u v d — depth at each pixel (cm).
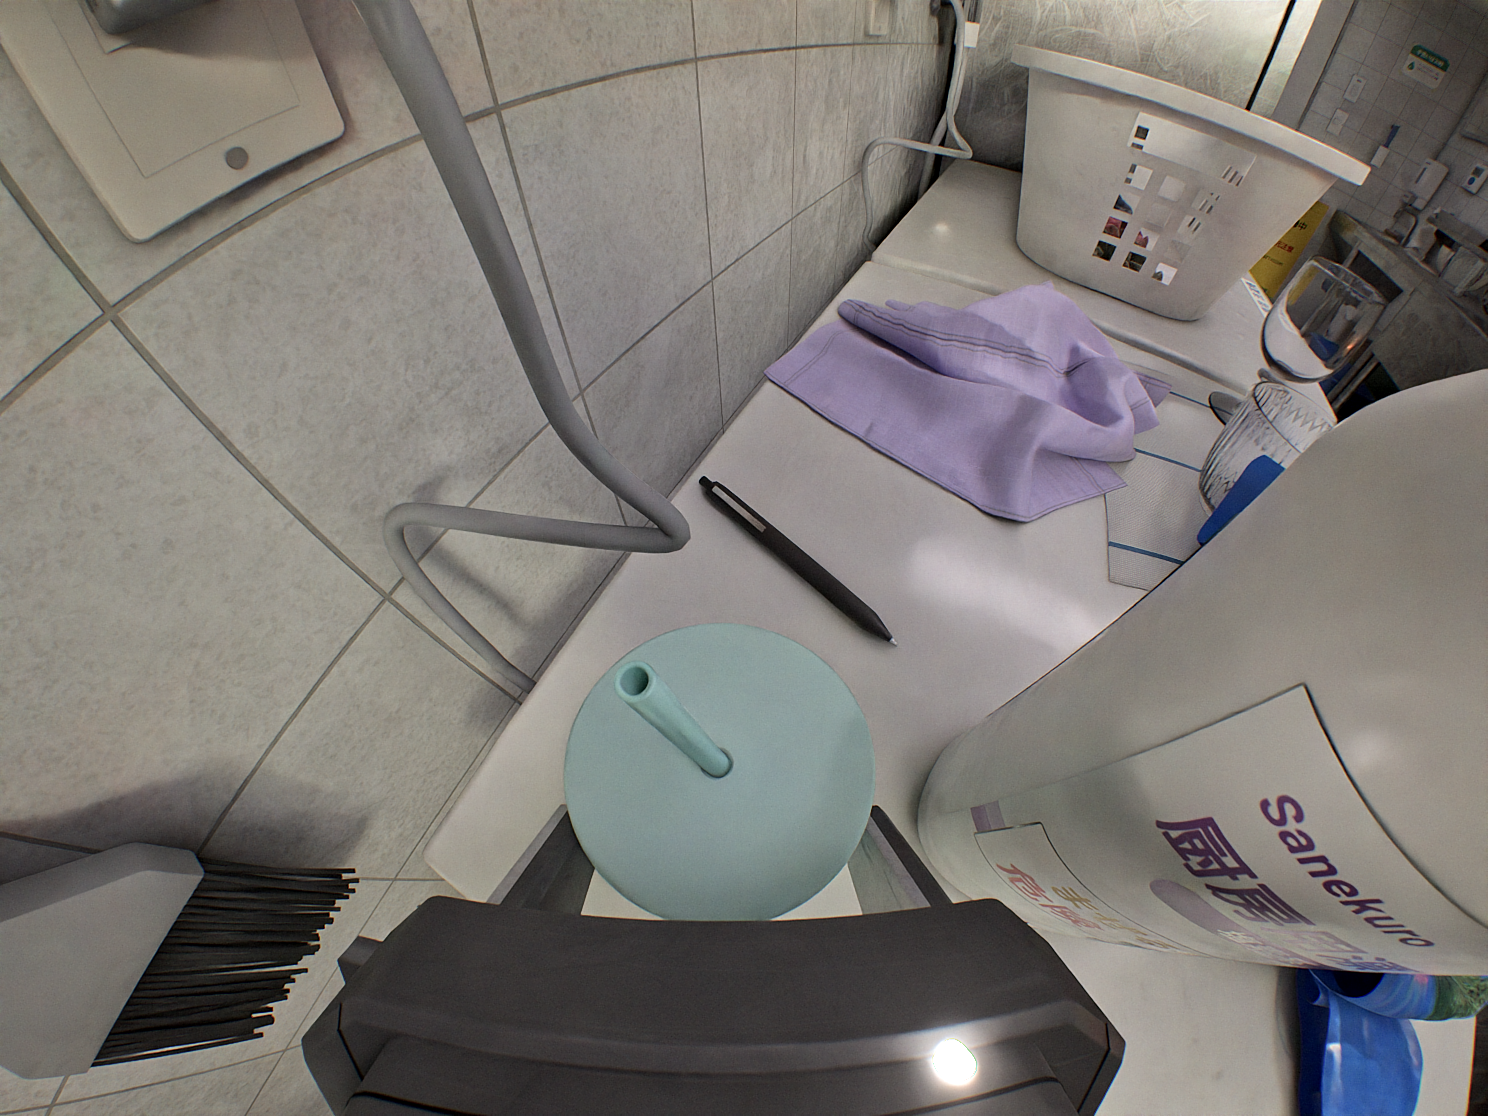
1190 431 31.0
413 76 5.5
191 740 12.4
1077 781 8.2
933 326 31.0
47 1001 5.5
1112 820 7.2
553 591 31.9
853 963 5.4
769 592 25.0
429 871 28.4
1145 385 29.0
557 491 28.5
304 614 16.0
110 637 9.4
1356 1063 7.6
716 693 12.6
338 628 17.7
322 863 19.5
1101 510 27.0
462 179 7.2
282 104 8.2
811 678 12.8
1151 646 7.3
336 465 15.5
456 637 24.9
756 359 47.1
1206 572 6.5
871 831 11.0
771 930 6.1
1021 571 24.9
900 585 24.8
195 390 10.1
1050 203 39.9
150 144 6.1
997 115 67.8
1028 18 52.6
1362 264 128.8
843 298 41.2
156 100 5.7
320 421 14.3
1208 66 43.6
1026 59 30.0
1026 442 25.5
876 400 32.2
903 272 44.4
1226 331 41.0
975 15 47.2
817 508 27.8
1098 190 35.1
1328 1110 7.3
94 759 9.2
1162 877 6.2
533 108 15.6
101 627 9.1
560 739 21.1
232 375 10.9
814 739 11.9
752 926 6.2
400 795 24.0
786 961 5.5
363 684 19.8
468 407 20.2
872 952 5.6
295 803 17.4
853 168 49.1
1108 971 14.0
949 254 47.4
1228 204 28.8
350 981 5.1
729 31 22.2
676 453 40.2
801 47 29.1
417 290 15.6
